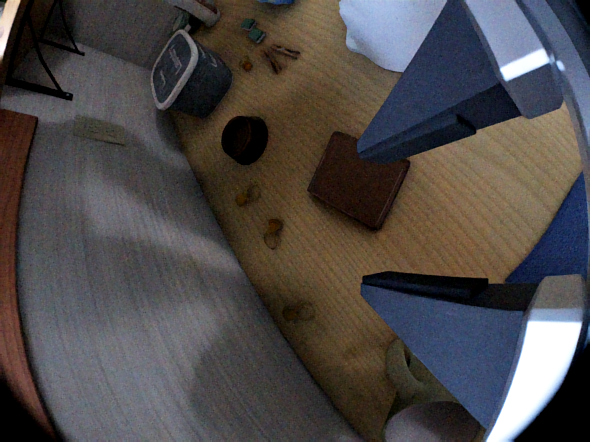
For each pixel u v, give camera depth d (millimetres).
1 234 133
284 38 414
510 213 191
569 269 125
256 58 450
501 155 203
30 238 174
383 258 276
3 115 199
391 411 140
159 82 456
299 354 319
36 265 163
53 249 193
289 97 389
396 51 253
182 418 157
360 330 275
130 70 690
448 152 243
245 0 512
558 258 138
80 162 310
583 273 108
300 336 324
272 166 392
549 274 143
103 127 400
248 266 398
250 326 322
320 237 329
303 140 364
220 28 552
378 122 60
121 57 701
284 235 364
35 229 187
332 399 273
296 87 384
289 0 399
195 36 628
